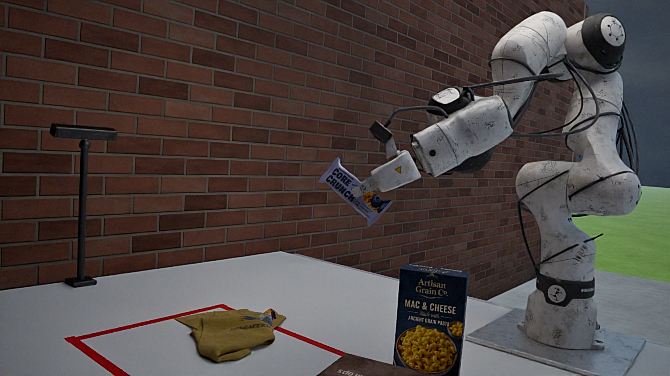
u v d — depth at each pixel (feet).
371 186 2.964
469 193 13.467
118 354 2.907
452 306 2.527
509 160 15.437
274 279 4.870
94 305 3.723
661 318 14.217
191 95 6.686
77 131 4.048
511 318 4.001
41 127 5.293
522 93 3.472
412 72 10.764
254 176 7.665
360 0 9.201
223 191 7.244
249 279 4.804
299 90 8.224
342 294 4.515
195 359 2.929
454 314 2.525
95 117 5.733
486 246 14.695
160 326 3.410
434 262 12.325
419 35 10.843
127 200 6.133
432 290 2.557
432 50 11.316
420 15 10.802
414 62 10.788
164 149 6.457
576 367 3.072
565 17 18.514
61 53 5.373
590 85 3.621
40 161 5.318
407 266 2.667
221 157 7.160
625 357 3.275
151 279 4.550
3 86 4.972
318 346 3.265
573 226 3.540
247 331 3.285
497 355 3.298
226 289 4.415
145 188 6.303
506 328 3.748
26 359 2.729
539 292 3.582
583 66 3.639
